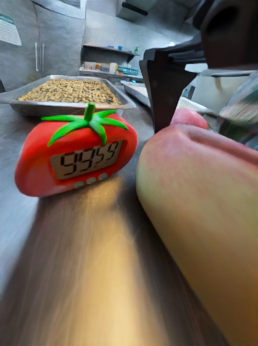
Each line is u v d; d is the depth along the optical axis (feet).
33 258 0.173
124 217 0.213
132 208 0.230
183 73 0.281
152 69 0.274
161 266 0.184
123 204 0.236
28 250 0.177
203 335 0.170
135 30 7.088
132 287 0.168
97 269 0.170
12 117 0.501
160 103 0.303
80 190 0.254
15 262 0.173
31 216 0.200
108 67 8.000
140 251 0.186
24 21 3.650
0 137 0.366
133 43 7.559
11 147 0.332
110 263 0.174
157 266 0.183
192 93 1.928
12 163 0.283
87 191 0.255
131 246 0.187
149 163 0.196
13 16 3.562
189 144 0.171
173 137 0.202
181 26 7.759
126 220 0.210
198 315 0.175
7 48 3.857
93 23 6.205
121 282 0.168
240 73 1.018
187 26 7.901
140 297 0.167
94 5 5.715
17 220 0.197
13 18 3.578
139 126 0.666
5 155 0.303
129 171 0.345
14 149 0.327
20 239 0.184
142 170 0.205
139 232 0.200
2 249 0.180
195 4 7.056
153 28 7.291
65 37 4.278
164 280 0.179
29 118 0.530
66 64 4.898
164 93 0.296
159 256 0.189
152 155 0.204
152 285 0.173
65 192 0.240
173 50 0.215
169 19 7.255
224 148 0.166
